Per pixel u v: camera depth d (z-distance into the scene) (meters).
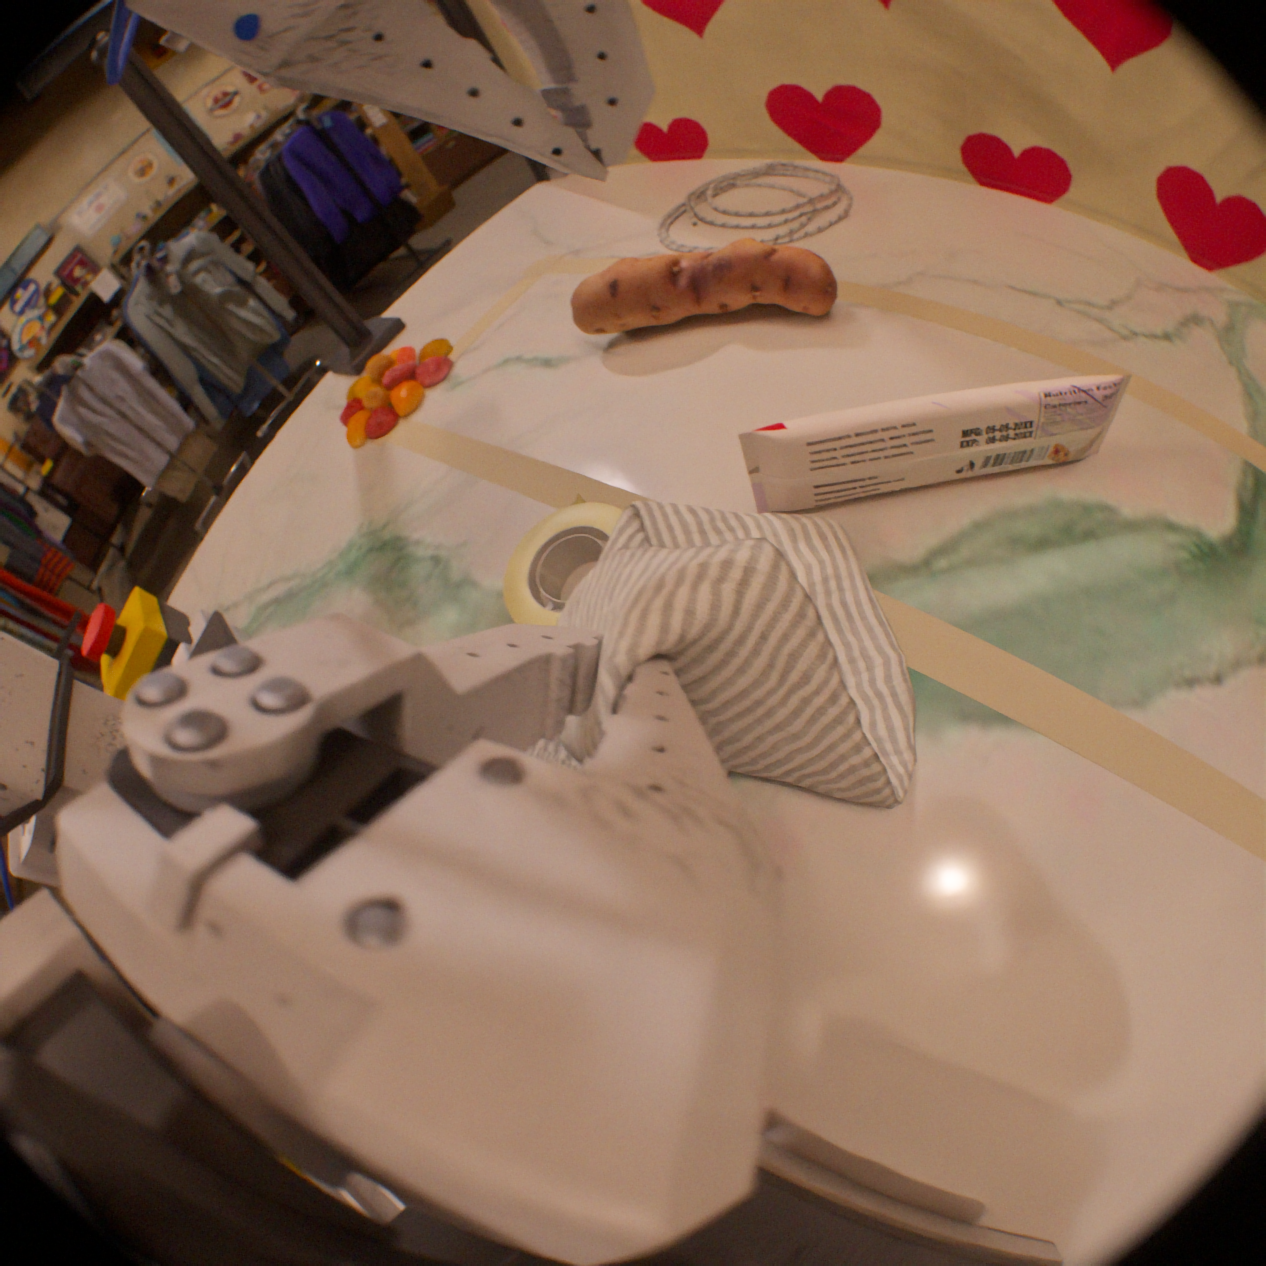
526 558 0.198
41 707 0.099
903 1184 0.082
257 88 2.716
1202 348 0.144
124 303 1.473
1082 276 0.187
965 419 0.141
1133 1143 0.051
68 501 3.060
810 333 0.227
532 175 3.104
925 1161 0.084
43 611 1.774
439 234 3.089
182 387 1.957
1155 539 0.133
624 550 0.148
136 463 1.872
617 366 0.259
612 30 0.054
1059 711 0.130
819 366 0.216
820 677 0.111
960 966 0.112
